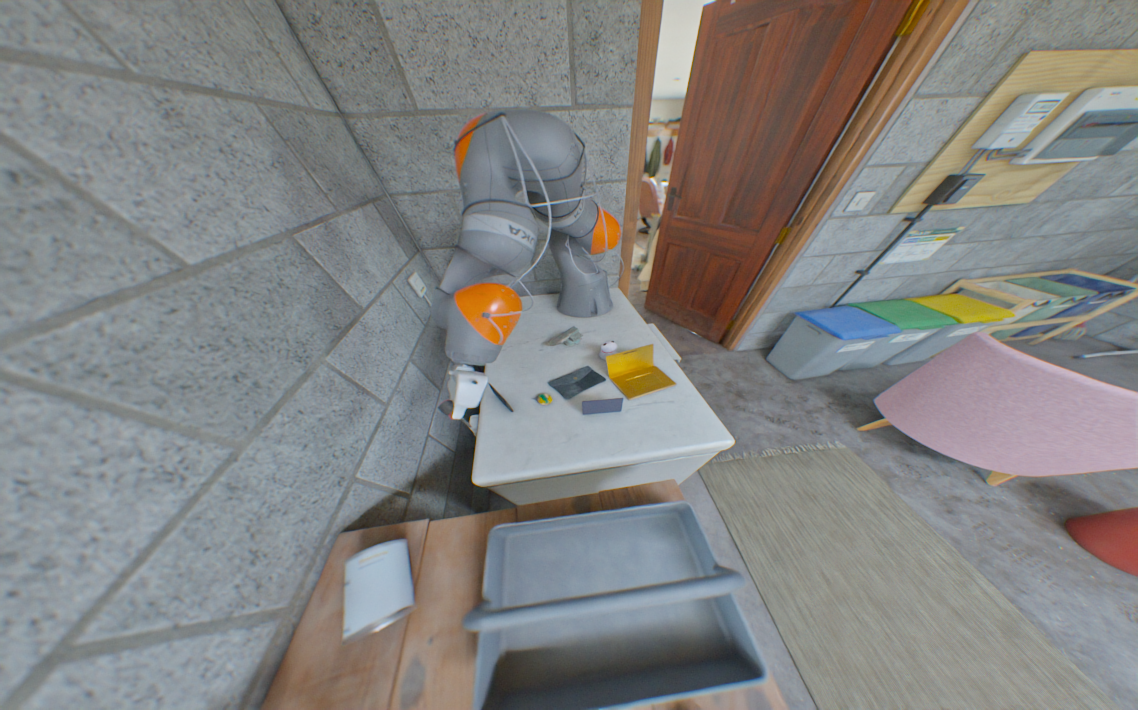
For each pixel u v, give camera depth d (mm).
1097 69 905
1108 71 914
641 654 346
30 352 233
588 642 356
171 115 366
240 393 378
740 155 1354
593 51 717
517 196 973
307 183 576
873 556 1035
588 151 894
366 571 374
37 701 207
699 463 734
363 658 355
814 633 883
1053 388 836
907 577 982
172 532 291
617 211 1068
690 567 415
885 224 1309
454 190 930
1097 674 800
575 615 259
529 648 354
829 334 1467
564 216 654
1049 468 994
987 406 981
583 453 608
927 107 936
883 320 1491
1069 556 1019
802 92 1080
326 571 431
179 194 356
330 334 554
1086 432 837
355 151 777
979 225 1401
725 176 1458
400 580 381
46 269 248
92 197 285
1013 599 933
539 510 492
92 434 255
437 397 965
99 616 239
